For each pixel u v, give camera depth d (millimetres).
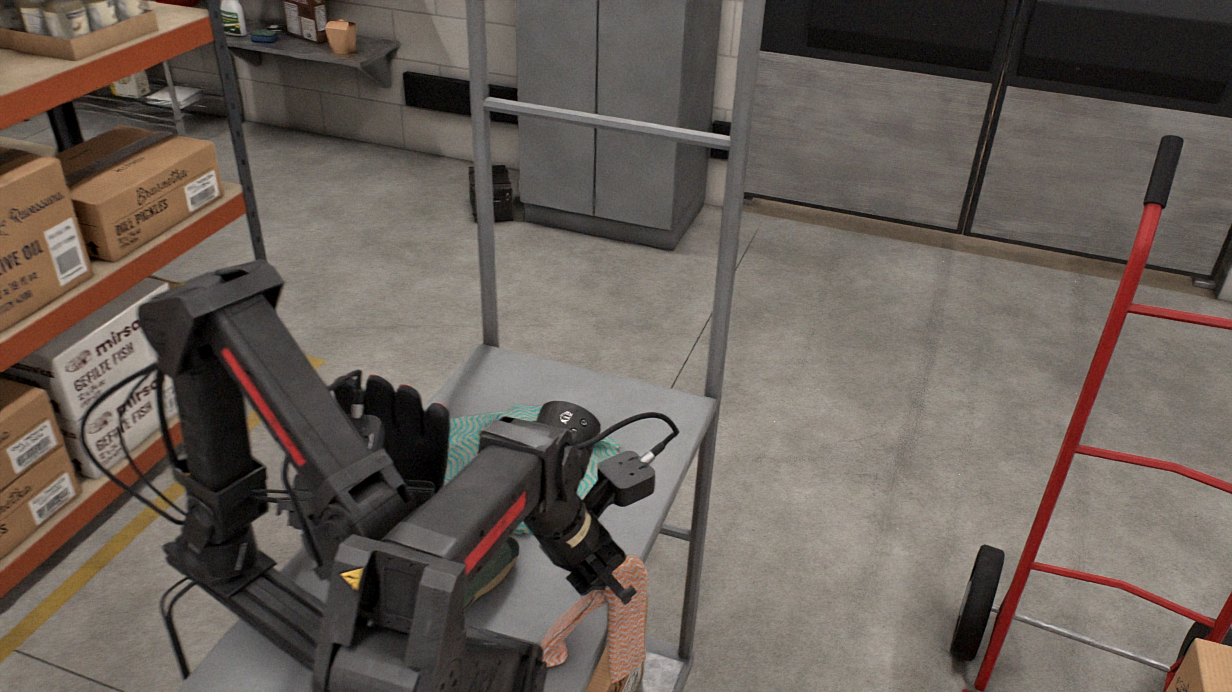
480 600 1174
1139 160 3454
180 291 877
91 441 2342
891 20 3467
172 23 2304
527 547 1248
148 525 2436
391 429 1170
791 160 3892
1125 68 3293
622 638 1101
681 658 1876
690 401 1511
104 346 2314
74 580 2282
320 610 1115
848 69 3633
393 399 1149
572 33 3331
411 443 1169
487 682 804
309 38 4067
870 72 3612
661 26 3214
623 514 1303
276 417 867
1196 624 2048
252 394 877
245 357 856
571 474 880
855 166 3816
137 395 2452
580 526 950
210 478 1020
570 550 960
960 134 3618
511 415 1385
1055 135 3507
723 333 1465
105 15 2119
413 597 664
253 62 4363
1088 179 3547
